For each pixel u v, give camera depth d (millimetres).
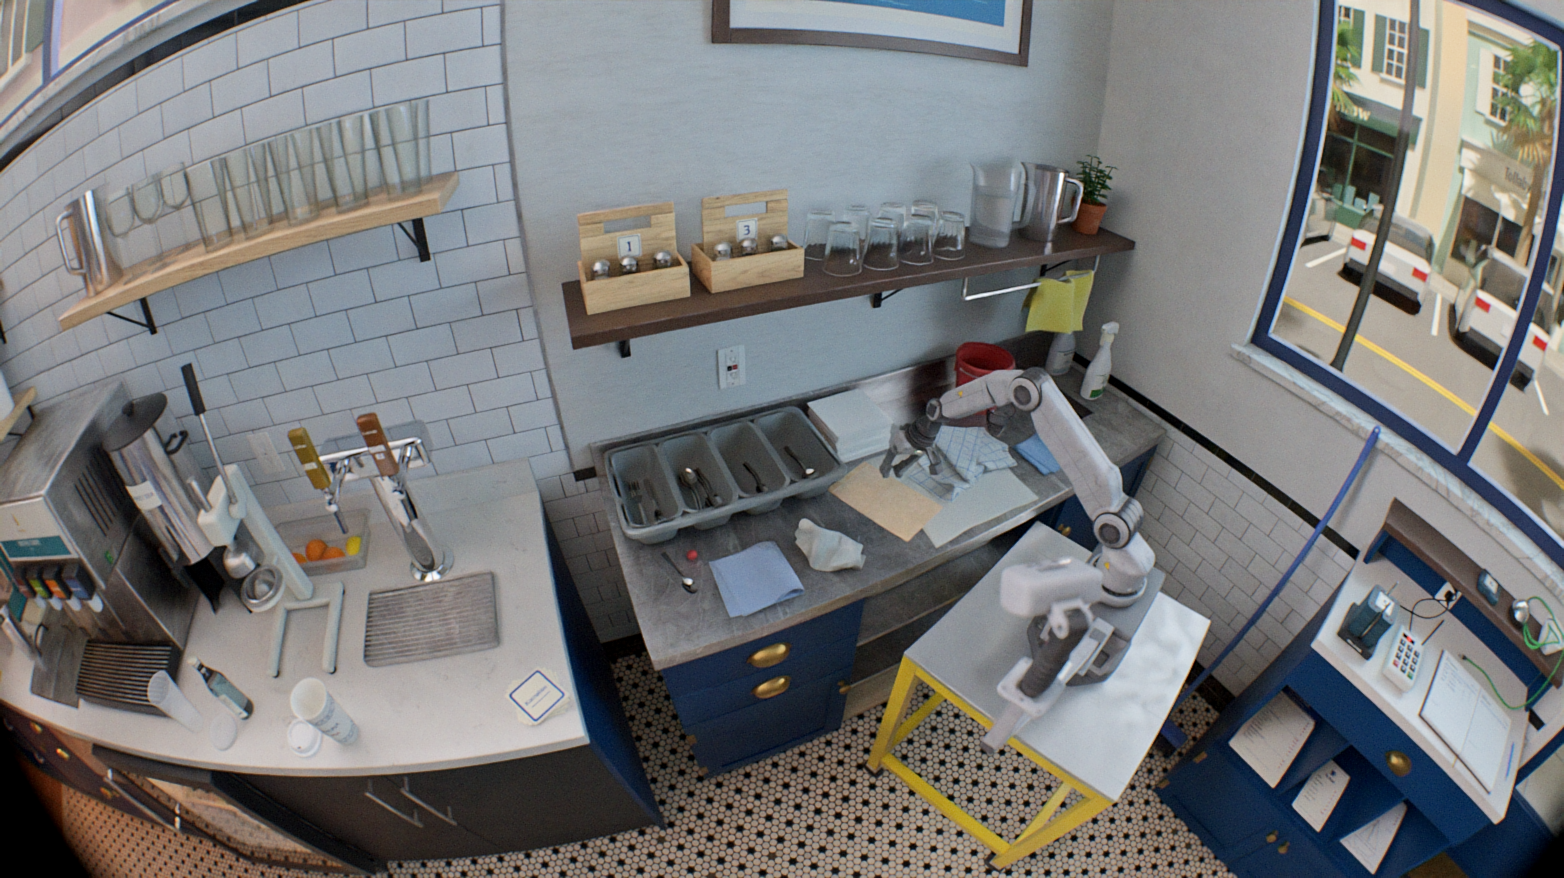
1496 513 565
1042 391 925
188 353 708
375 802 658
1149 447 1532
